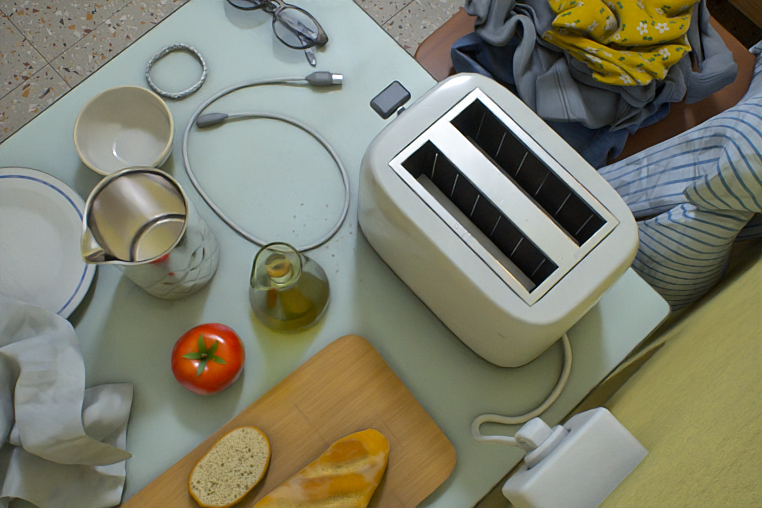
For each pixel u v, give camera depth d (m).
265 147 0.876
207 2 0.921
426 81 0.899
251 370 0.812
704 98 1.217
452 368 0.816
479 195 0.685
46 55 1.716
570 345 0.824
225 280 0.836
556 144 0.687
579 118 1.071
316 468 0.742
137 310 0.827
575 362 0.819
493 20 1.118
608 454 0.522
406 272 0.783
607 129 1.141
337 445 0.746
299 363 0.815
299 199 0.861
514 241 0.698
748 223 0.925
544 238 0.664
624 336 0.827
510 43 1.221
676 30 1.027
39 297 0.820
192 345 0.763
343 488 0.726
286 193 0.862
